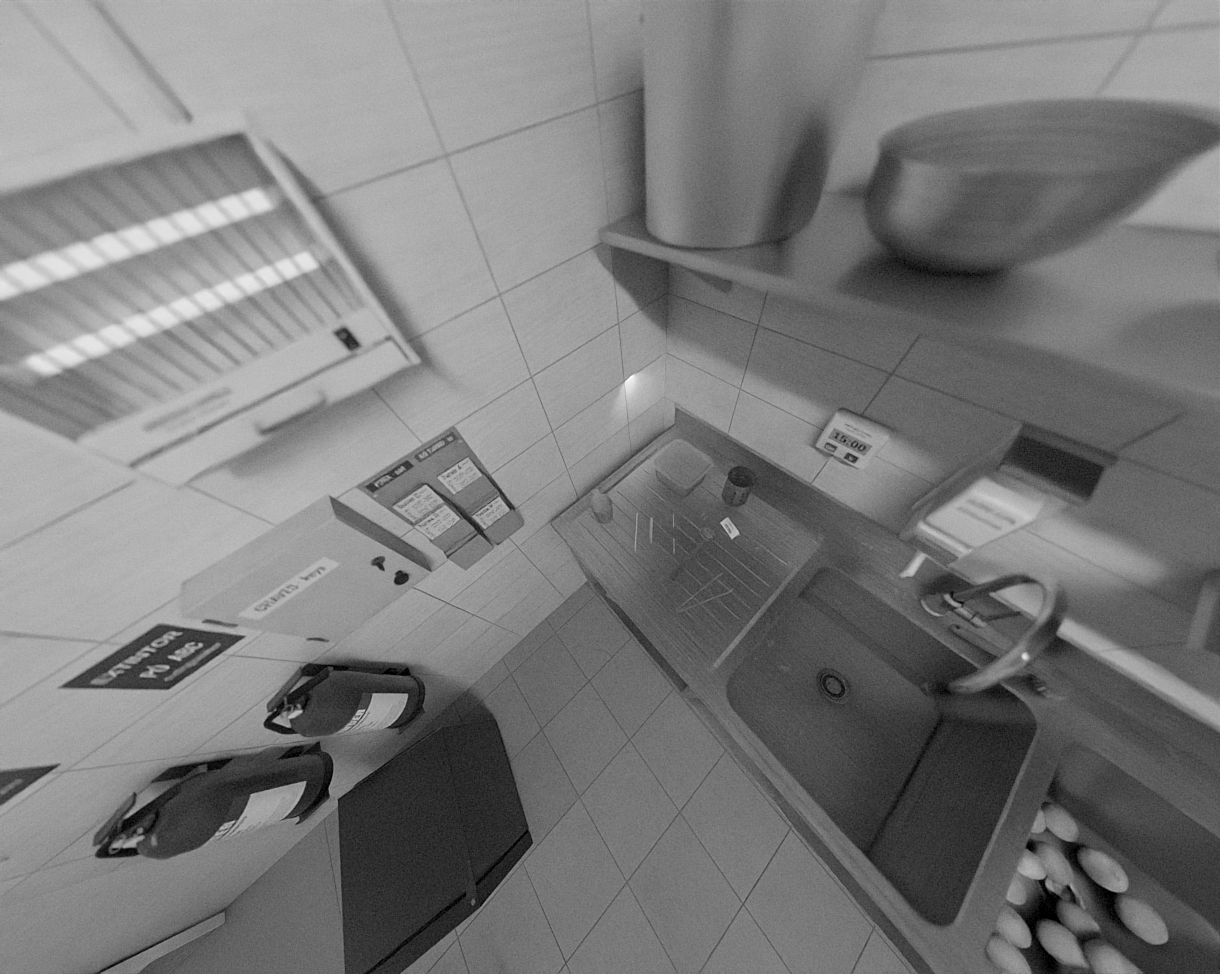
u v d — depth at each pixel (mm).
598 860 1250
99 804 698
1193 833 592
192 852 988
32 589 448
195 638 626
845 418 723
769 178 406
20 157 289
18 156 288
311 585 642
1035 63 352
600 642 1692
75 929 858
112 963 1046
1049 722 671
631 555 1012
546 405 880
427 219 495
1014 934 659
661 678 1562
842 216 482
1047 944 661
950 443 626
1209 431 406
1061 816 737
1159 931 642
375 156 425
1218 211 328
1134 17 305
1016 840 590
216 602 543
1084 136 333
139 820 660
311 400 422
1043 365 285
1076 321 292
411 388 623
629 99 582
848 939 1070
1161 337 268
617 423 1155
